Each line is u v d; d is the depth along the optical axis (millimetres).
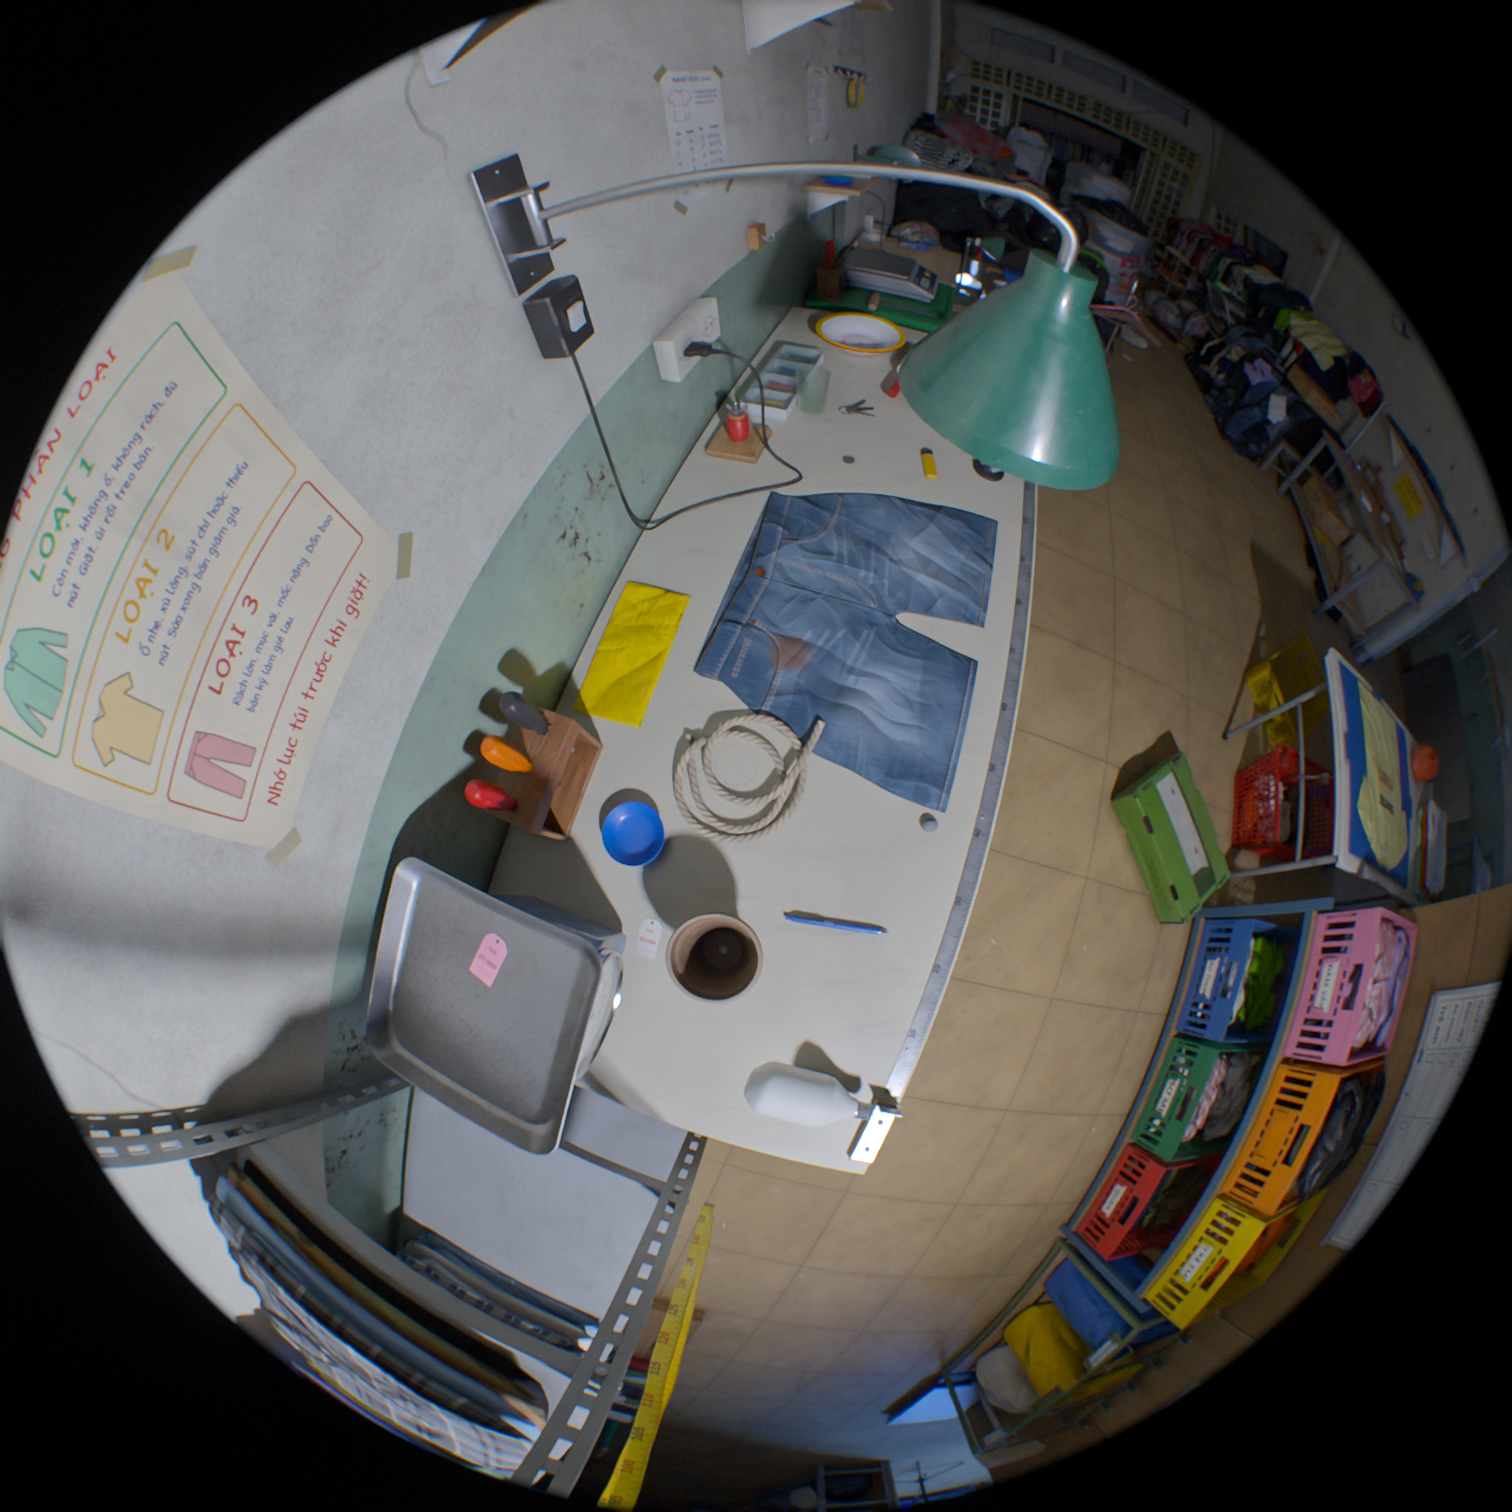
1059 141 2185
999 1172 1167
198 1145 115
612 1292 435
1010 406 304
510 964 460
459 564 475
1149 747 1521
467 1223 466
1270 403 1484
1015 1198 1123
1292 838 1266
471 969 457
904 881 698
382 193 119
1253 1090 887
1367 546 1292
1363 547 1339
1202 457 1940
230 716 244
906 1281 1043
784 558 832
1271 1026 989
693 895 706
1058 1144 1173
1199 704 1552
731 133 395
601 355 531
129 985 118
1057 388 279
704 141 371
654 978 677
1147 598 1678
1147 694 1573
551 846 731
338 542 307
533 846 732
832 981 666
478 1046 435
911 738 745
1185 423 2027
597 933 603
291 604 281
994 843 1475
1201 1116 887
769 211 684
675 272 562
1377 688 1501
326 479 266
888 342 994
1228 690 1560
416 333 267
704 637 805
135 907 144
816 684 773
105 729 118
